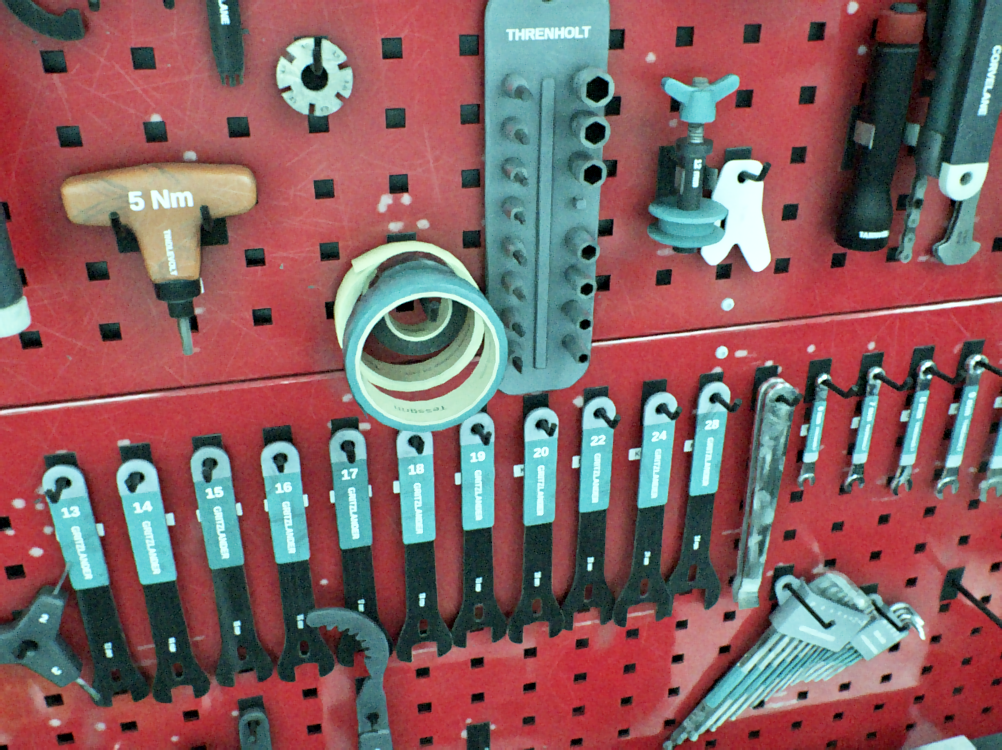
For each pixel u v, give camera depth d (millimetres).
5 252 469
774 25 568
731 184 597
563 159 564
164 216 503
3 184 503
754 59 575
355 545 654
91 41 483
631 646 781
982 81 560
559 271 599
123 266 538
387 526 666
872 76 577
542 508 672
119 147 509
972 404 735
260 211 543
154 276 514
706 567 749
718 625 795
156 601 629
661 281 651
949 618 867
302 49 499
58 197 513
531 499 666
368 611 685
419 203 564
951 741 894
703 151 554
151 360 568
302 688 714
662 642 788
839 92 599
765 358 680
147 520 598
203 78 504
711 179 565
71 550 602
